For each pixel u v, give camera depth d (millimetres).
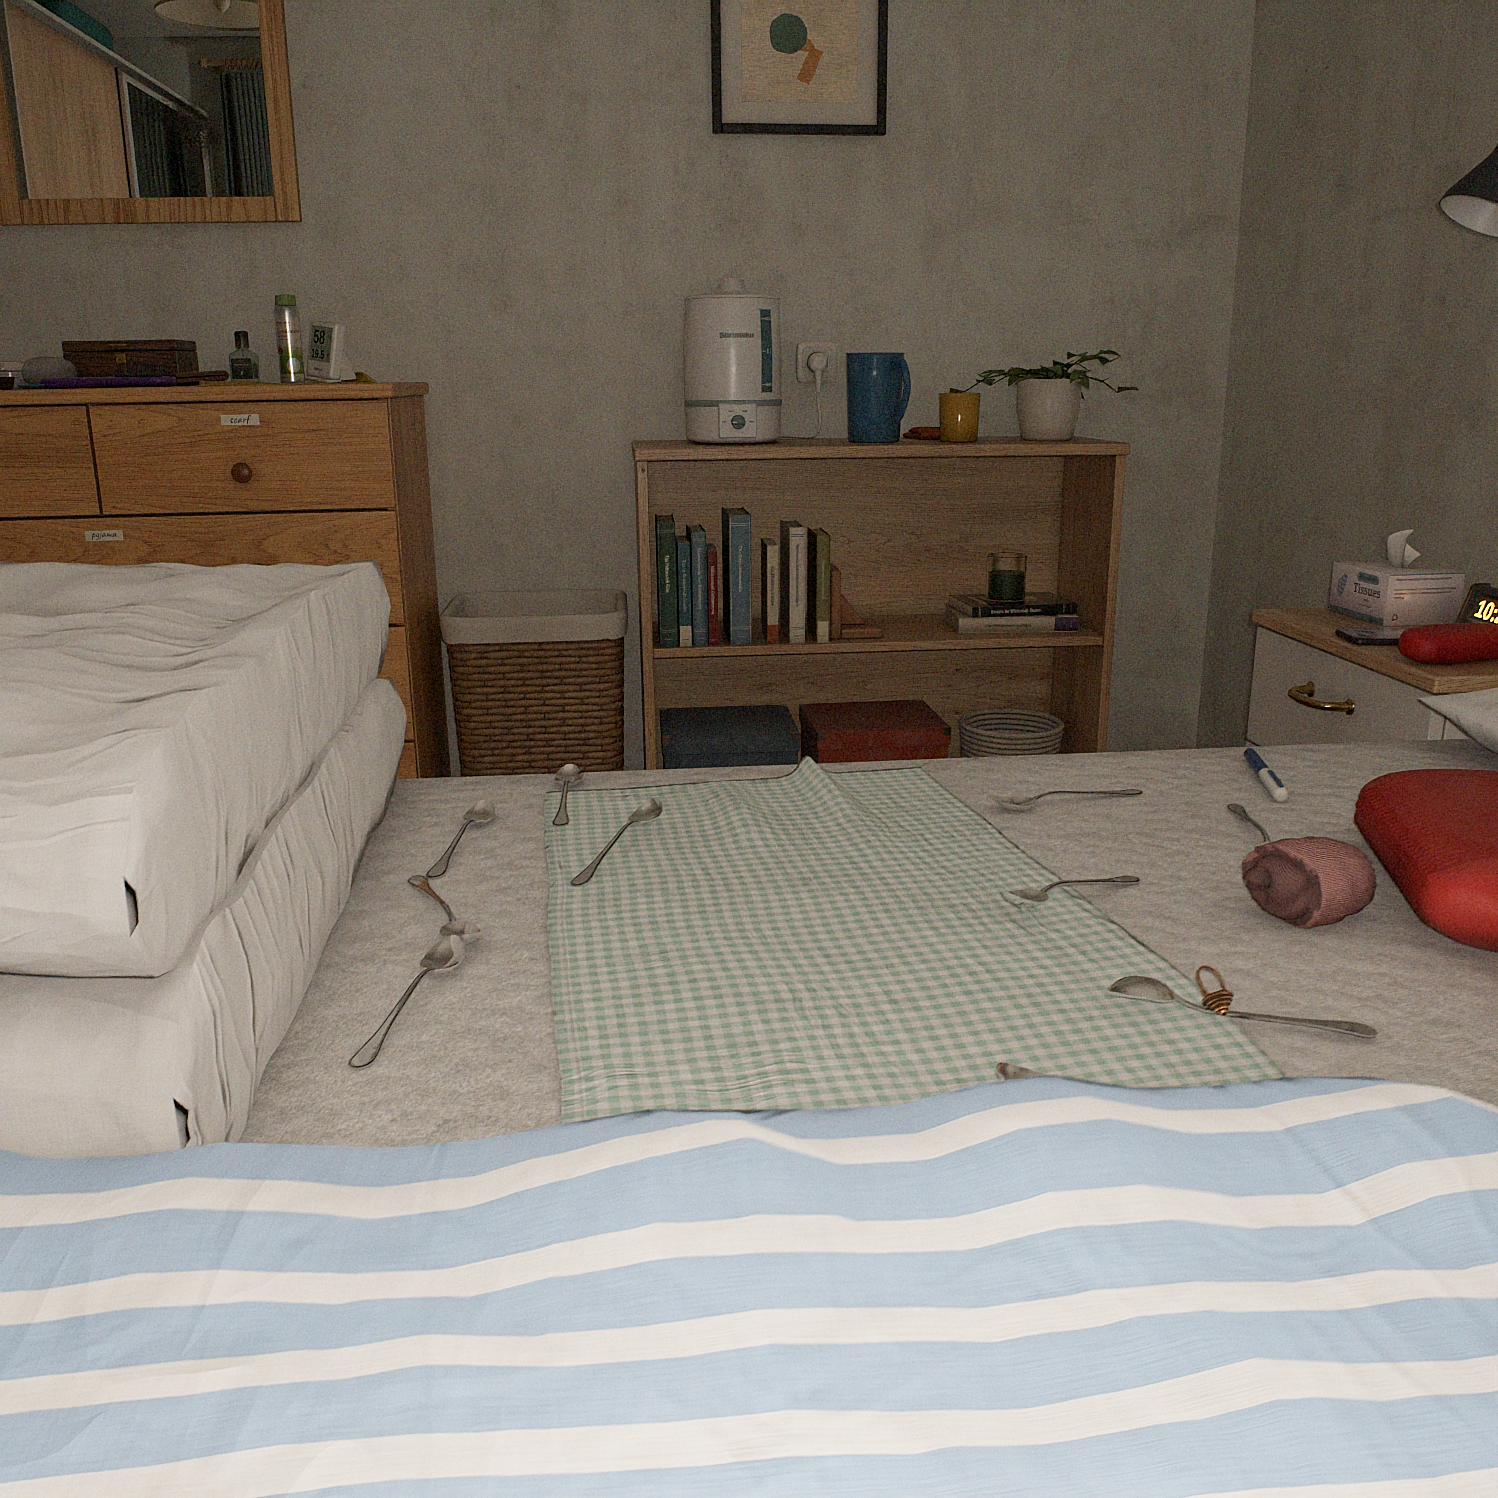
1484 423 1916
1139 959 825
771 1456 247
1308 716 1717
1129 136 2574
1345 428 2290
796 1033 738
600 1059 710
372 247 2482
